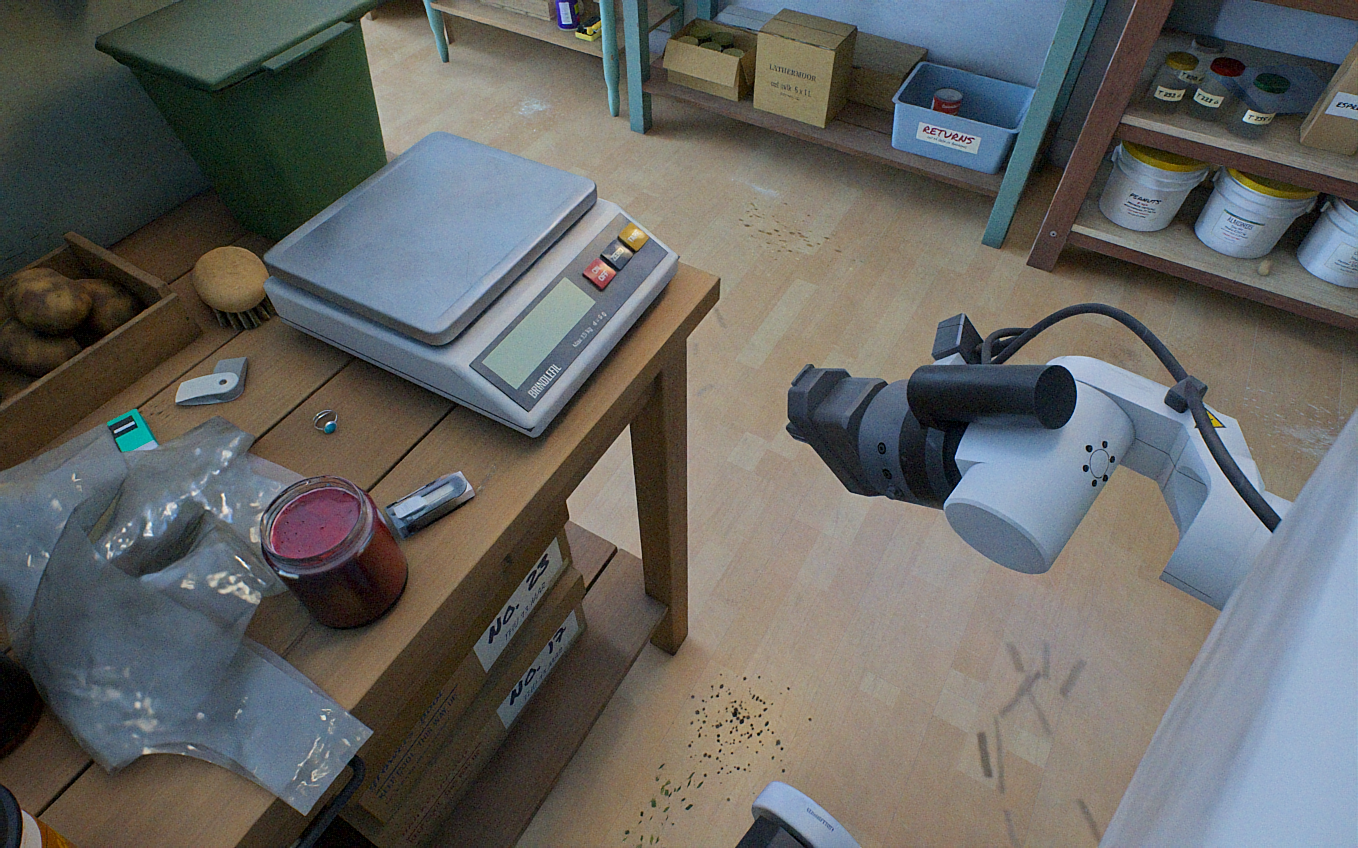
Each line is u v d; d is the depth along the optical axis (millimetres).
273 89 723
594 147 2537
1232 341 1963
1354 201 1738
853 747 1341
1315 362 1916
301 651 554
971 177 2126
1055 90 1840
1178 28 2065
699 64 2345
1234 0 1966
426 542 610
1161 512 1642
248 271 752
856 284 2105
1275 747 66
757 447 1755
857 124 2301
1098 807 1280
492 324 662
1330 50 1935
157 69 683
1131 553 1580
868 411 543
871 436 533
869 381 571
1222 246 1920
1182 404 412
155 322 712
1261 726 70
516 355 658
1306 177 1681
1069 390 415
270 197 787
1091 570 1556
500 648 1032
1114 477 1699
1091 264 2155
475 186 754
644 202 2345
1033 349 1947
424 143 801
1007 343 575
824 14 2527
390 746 852
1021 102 2188
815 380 593
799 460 1731
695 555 1580
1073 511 422
